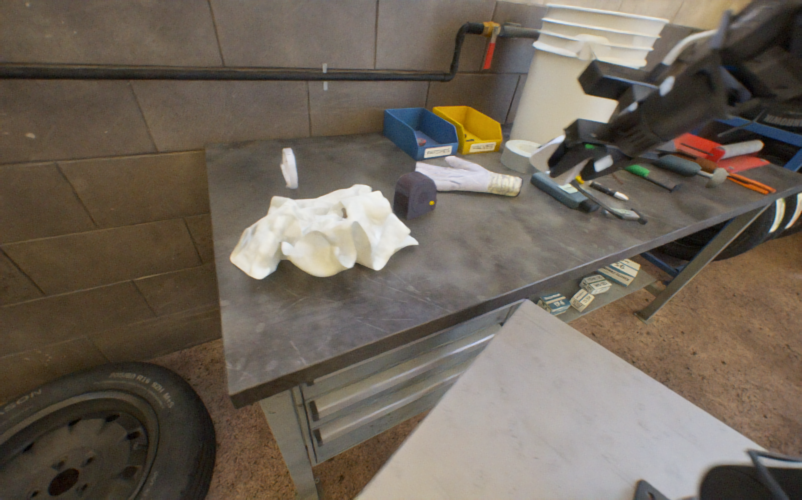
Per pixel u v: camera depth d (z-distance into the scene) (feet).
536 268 1.820
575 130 1.158
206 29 2.273
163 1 2.091
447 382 2.288
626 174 3.080
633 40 2.453
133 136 2.474
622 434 1.070
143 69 2.105
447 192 2.402
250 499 3.044
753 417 4.276
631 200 2.646
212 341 4.265
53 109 2.179
